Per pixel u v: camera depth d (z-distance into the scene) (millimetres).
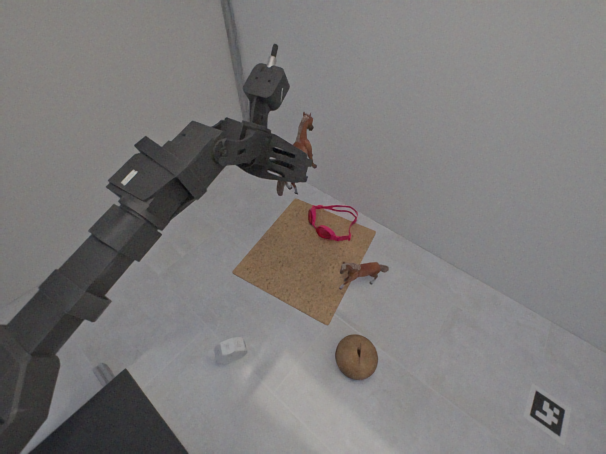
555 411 522
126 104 616
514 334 620
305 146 467
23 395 176
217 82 769
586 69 352
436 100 502
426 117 534
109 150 638
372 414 515
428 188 636
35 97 488
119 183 242
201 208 849
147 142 257
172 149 255
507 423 509
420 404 527
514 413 519
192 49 667
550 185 467
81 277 213
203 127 270
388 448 482
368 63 541
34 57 460
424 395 537
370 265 629
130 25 544
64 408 504
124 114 624
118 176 246
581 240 488
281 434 491
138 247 233
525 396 539
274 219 827
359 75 569
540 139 435
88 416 476
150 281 682
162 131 718
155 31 584
